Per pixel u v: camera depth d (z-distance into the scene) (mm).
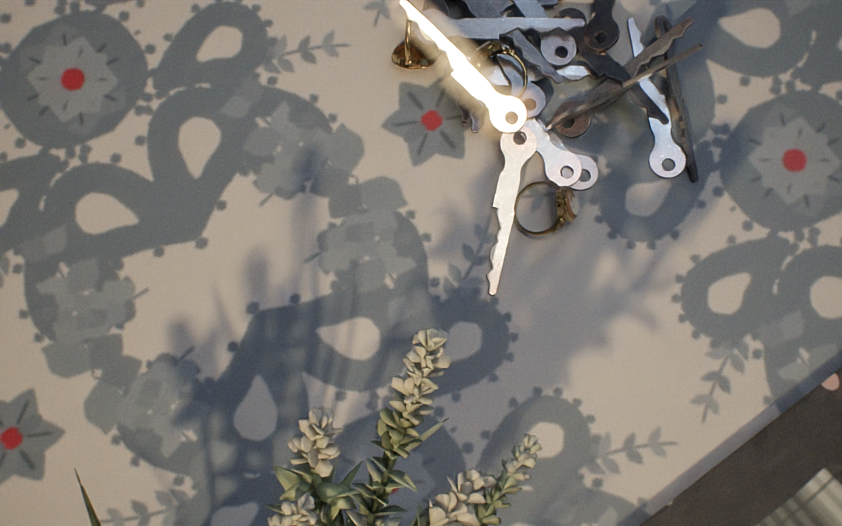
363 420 697
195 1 737
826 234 714
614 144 722
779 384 700
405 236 714
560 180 715
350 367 701
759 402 698
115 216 716
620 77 718
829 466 672
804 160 721
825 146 722
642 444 694
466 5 736
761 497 669
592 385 700
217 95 727
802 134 723
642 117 725
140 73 730
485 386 700
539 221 715
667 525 667
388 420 488
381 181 719
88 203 717
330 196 717
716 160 721
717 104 726
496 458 693
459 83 717
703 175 719
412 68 723
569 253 712
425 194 718
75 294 708
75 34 733
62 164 721
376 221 715
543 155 717
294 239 713
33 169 720
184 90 728
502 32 720
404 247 713
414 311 707
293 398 699
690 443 694
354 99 727
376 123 725
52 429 696
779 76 729
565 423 696
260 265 711
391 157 721
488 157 721
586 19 730
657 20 723
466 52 732
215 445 694
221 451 694
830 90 727
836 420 676
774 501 669
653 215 715
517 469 527
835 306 707
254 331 705
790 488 670
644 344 703
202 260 711
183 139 723
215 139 723
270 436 695
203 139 723
